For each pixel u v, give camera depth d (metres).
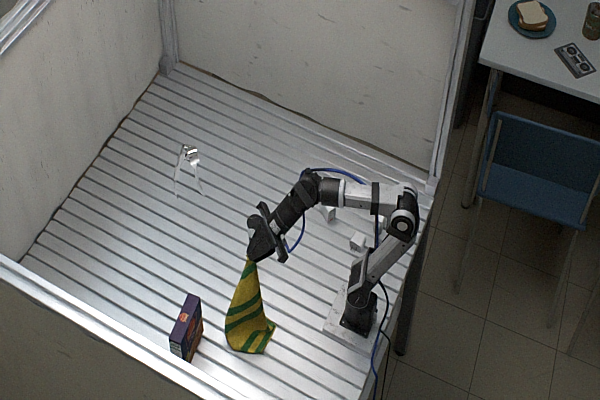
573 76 2.873
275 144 2.565
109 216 2.384
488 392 2.975
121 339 1.435
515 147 2.705
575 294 3.235
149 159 2.520
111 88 2.505
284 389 2.060
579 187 2.717
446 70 2.251
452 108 2.259
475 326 3.141
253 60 2.622
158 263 2.286
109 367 1.465
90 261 2.287
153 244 2.326
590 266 3.318
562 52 2.947
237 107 2.661
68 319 1.450
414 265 2.707
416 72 2.309
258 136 2.585
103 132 2.539
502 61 2.915
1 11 2.733
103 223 2.368
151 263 2.286
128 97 2.607
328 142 2.573
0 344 1.684
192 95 2.692
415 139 2.459
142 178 2.486
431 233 3.407
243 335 2.135
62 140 2.331
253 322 2.102
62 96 2.270
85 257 2.295
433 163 2.417
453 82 2.205
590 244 3.384
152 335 2.148
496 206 3.499
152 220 2.377
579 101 3.769
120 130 2.592
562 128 3.784
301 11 2.393
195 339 2.099
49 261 2.285
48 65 2.171
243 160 2.527
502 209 3.490
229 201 2.424
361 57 2.379
